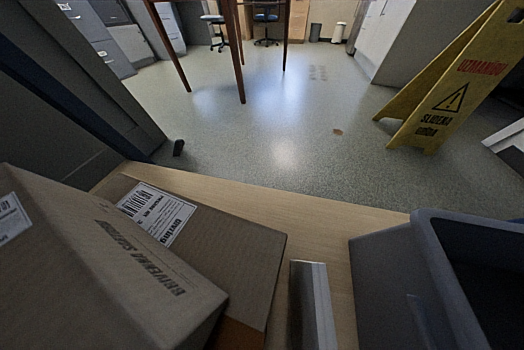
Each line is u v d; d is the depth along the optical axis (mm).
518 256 171
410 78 1319
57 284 52
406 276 138
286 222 298
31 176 100
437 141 688
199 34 2626
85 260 59
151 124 685
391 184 618
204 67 1730
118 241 91
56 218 74
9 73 203
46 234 64
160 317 55
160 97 1163
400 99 780
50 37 356
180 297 74
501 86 1560
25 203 74
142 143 658
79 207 102
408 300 125
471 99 549
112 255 73
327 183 618
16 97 326
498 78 490
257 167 671
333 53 2394
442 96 566
